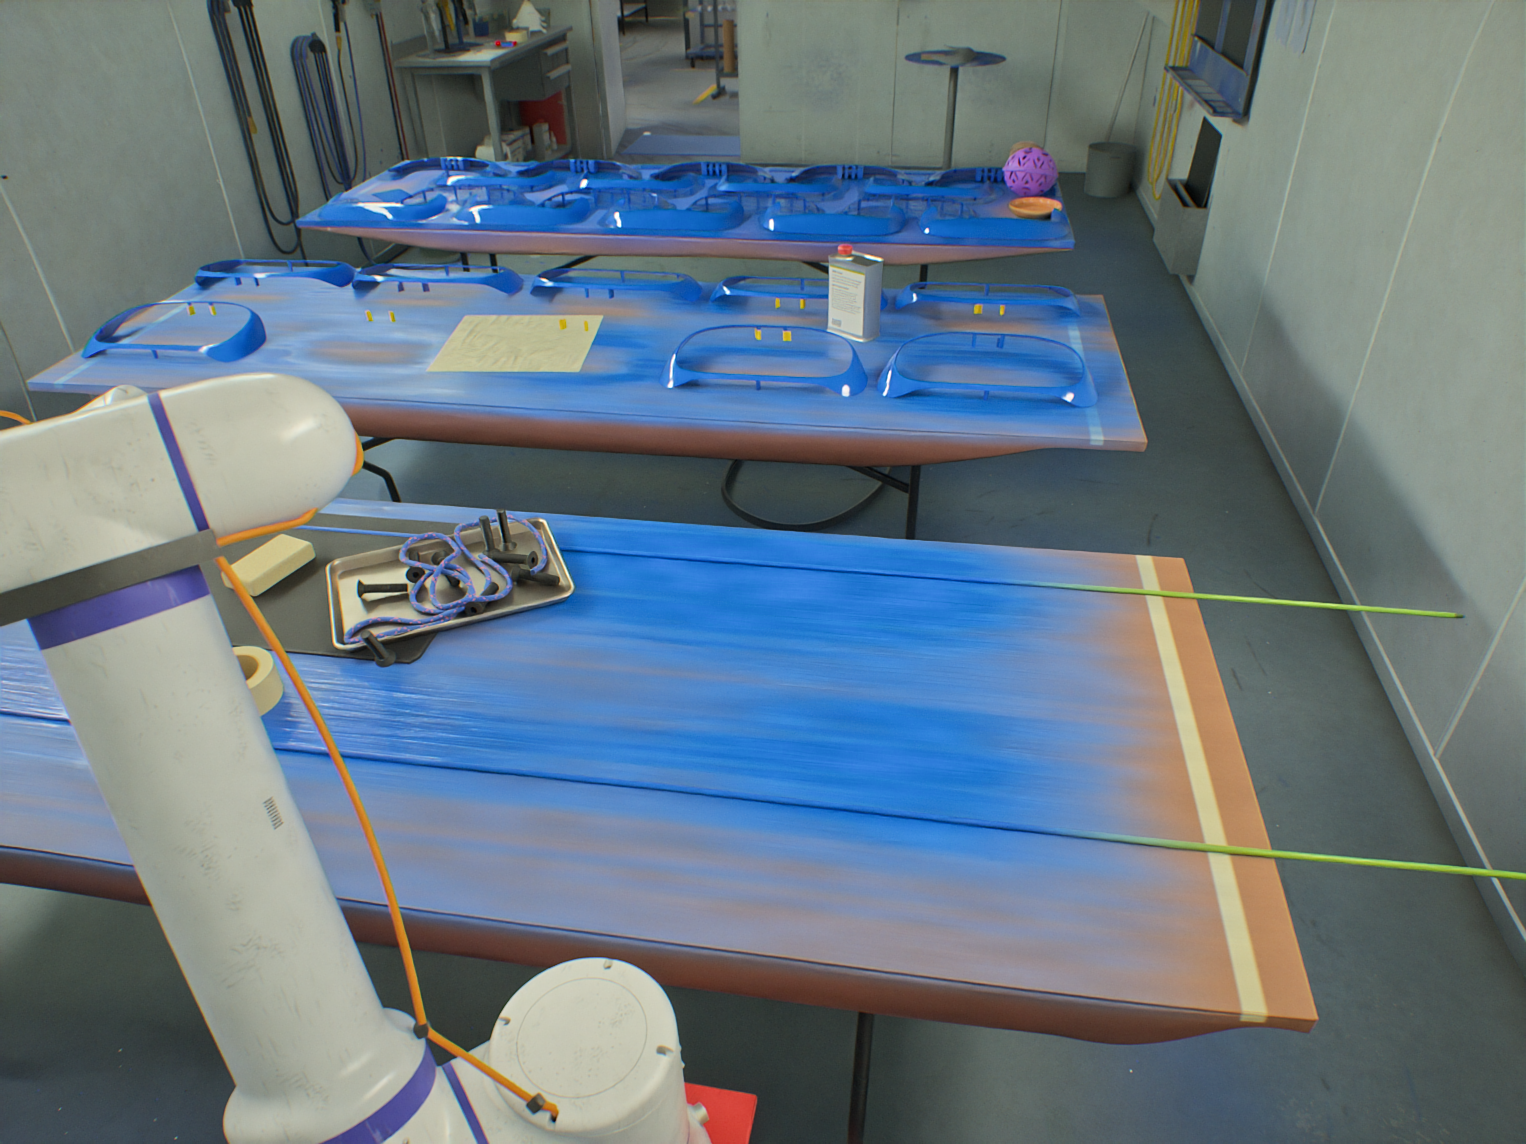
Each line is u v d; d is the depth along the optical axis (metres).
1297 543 2.982
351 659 1.432
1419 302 2.431
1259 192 3.752
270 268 2.869
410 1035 0.800
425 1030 0.803
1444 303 2.307
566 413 2.088
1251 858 1.121
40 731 1.317
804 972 1.036
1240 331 3.882
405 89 5.340
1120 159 5.897
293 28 4.350
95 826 1.182
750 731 1.298
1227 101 4.130
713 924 1.064
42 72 3.164
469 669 1.410
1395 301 2.564
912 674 1.384
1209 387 3.862
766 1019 1.783
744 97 6.595
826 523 3.085
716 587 1.560
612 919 1.071
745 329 2.428
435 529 1.704
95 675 0.671
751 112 6.641
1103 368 2.201
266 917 0.719
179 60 3.707
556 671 1.402
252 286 2.746
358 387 2.187
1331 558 2.843
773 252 3.086
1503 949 1.856
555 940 1.073
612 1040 0.848
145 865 0.702
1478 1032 1.726
